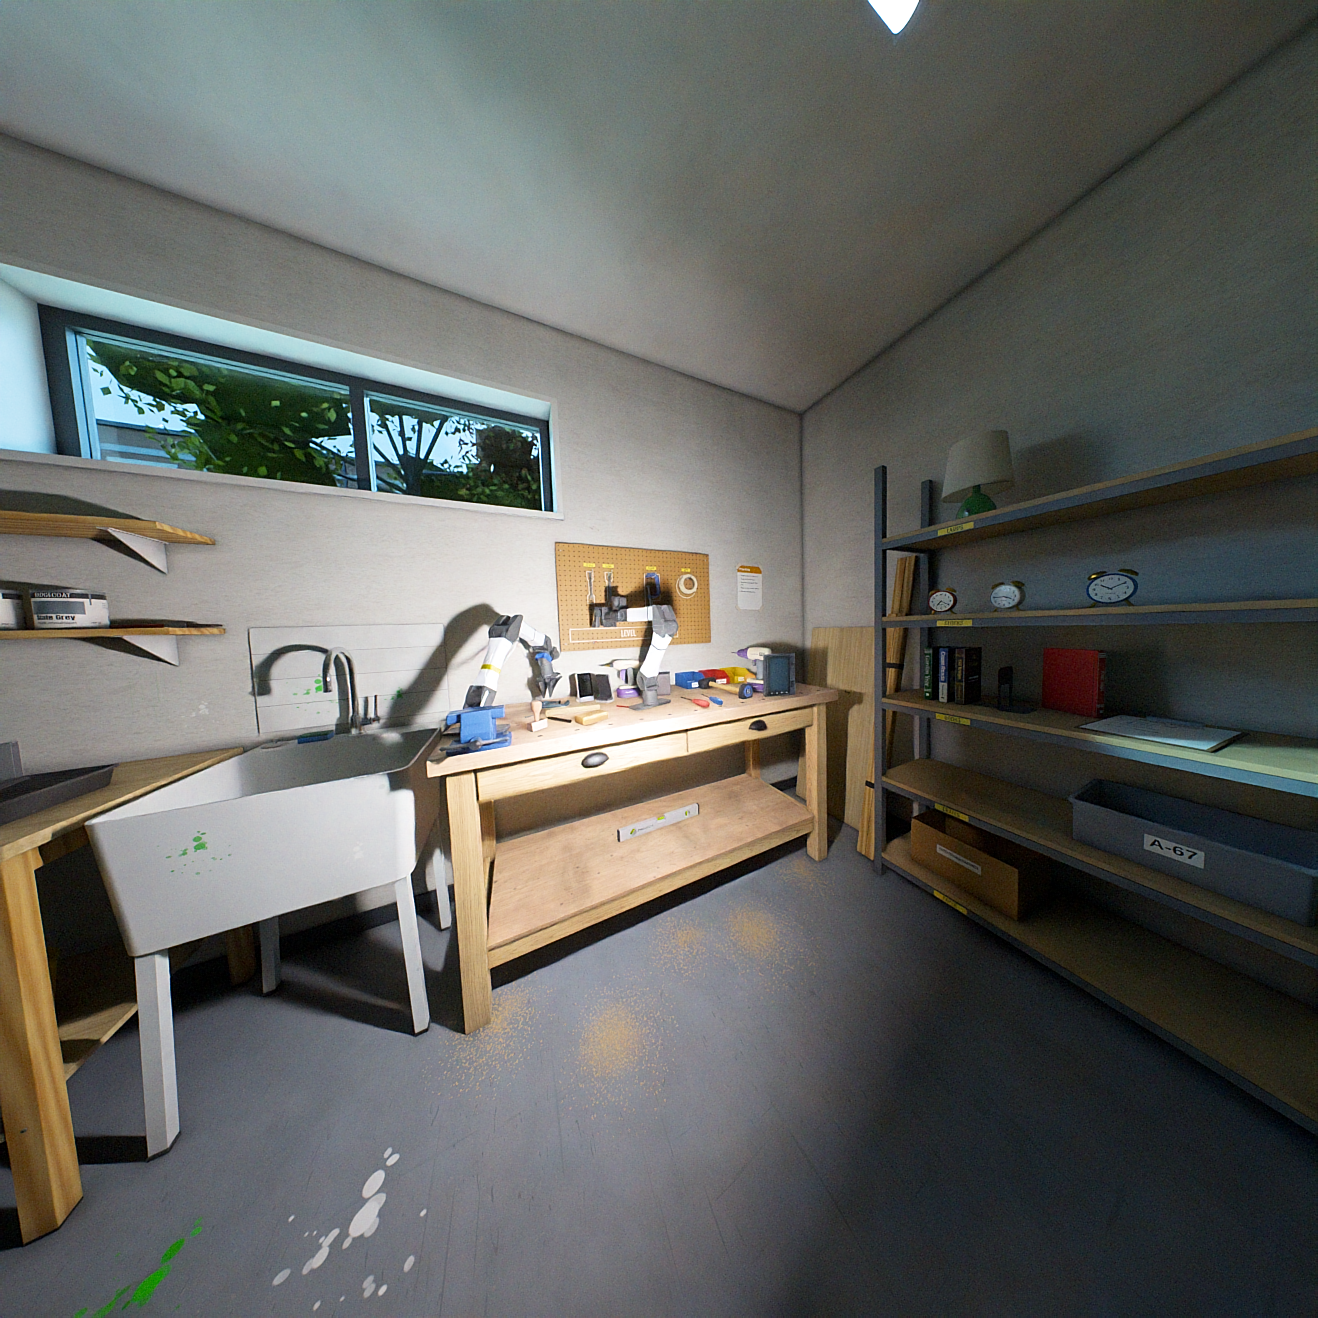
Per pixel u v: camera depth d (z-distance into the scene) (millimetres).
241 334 1199
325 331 1256
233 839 796
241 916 815
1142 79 921
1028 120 990
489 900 1467
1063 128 1009
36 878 1016
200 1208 707
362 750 1244
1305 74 850
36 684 1004
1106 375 1156
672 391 1900
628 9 790
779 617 2325
